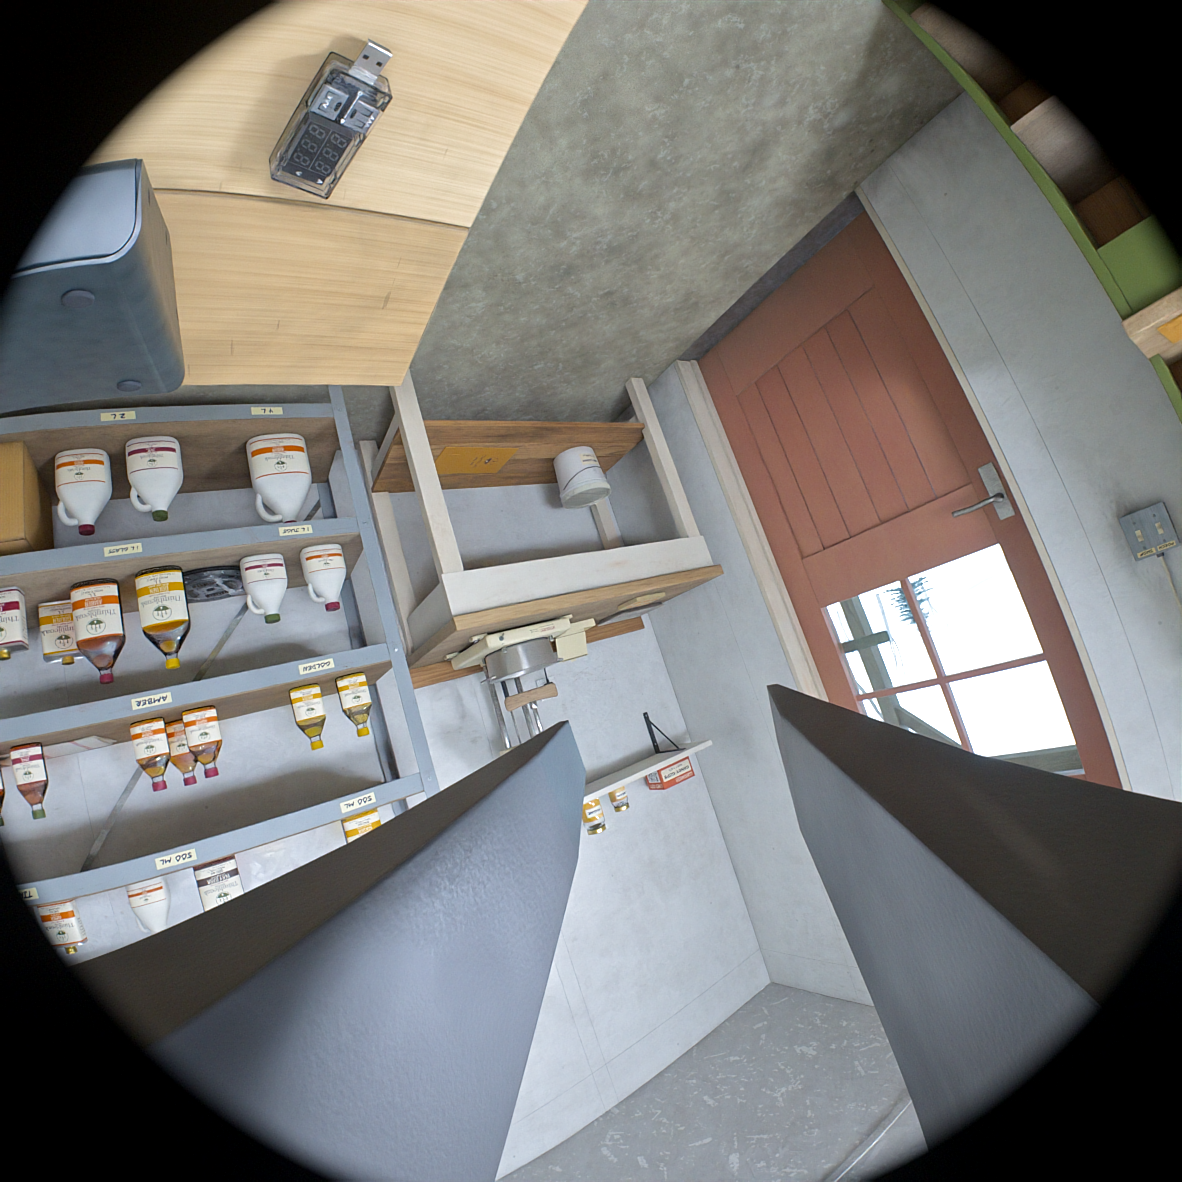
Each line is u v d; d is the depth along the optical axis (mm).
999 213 1290
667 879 2251
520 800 66
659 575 2019
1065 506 1300
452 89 229
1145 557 1137
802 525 2061
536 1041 1784
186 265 265
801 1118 1494
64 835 1319
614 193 1374
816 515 2009
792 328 1956
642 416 2279
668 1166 1453
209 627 1705
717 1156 1441
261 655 1762
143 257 162
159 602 1344
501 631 1797
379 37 195
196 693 1272
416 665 1932
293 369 373
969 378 1436
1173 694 1144
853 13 1004
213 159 218
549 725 2208
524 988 59
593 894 2072
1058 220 1184
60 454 1337
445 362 1832
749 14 982
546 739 78
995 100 1188
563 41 222
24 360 187
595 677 2389
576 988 1917
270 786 1654
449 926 50
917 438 1685
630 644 2541
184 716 1295
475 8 196
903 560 1770
